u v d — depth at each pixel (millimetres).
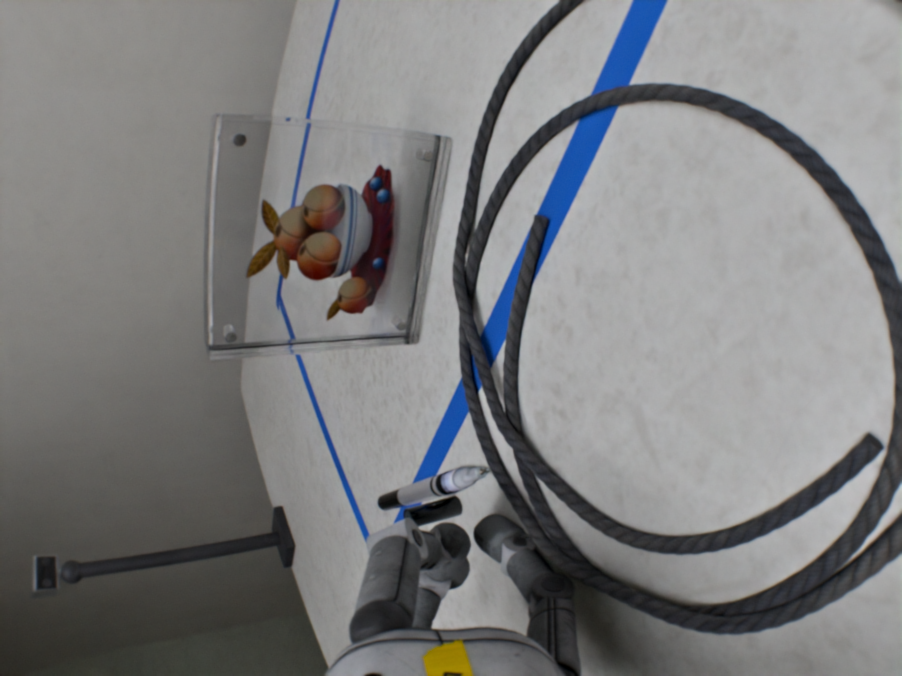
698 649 134
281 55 565
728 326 125
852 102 88
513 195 196
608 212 157
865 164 88
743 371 122
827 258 100
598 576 161
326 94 372
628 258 152
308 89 413
